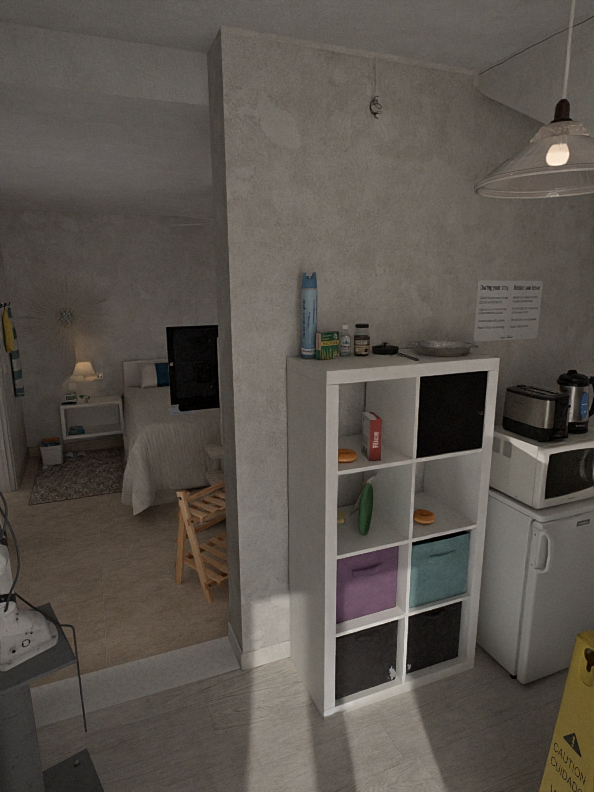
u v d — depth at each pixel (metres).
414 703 2.200
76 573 3.209
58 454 5.100
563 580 2.213
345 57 1.993
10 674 1.408
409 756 1.955
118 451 5.509
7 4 1.649
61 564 3.313
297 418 2.089
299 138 1.991
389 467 2.182
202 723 2.109
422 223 2.272
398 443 2.099
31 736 1.551
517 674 2.288
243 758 1.953
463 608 2.352
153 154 2.826
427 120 2.178
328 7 1.684
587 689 1.259
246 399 2.132
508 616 2.307
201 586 3.060
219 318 2.218
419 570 2.174
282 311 2.112
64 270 5.152
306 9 1.695
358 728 2.079
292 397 2.120
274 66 1.901
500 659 2.381
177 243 5.503
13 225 4.909
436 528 2.182
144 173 3.314
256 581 2.334
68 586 3.072
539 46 1.917
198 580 3.122
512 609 2.279
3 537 1.391
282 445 2.240
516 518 2.208
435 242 2.317
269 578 2.356
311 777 1.876
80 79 1.876
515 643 2.281
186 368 3.870
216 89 1.932
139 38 1.886
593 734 1.243
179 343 3.809
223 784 1.852
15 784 1.534
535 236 2.524
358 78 2.029
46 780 1.860
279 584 2.384
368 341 2.099
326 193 2.078
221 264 2.101
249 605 2.346
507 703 2.196
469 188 2.325
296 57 1.924
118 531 3.747
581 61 1.767
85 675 2.369
